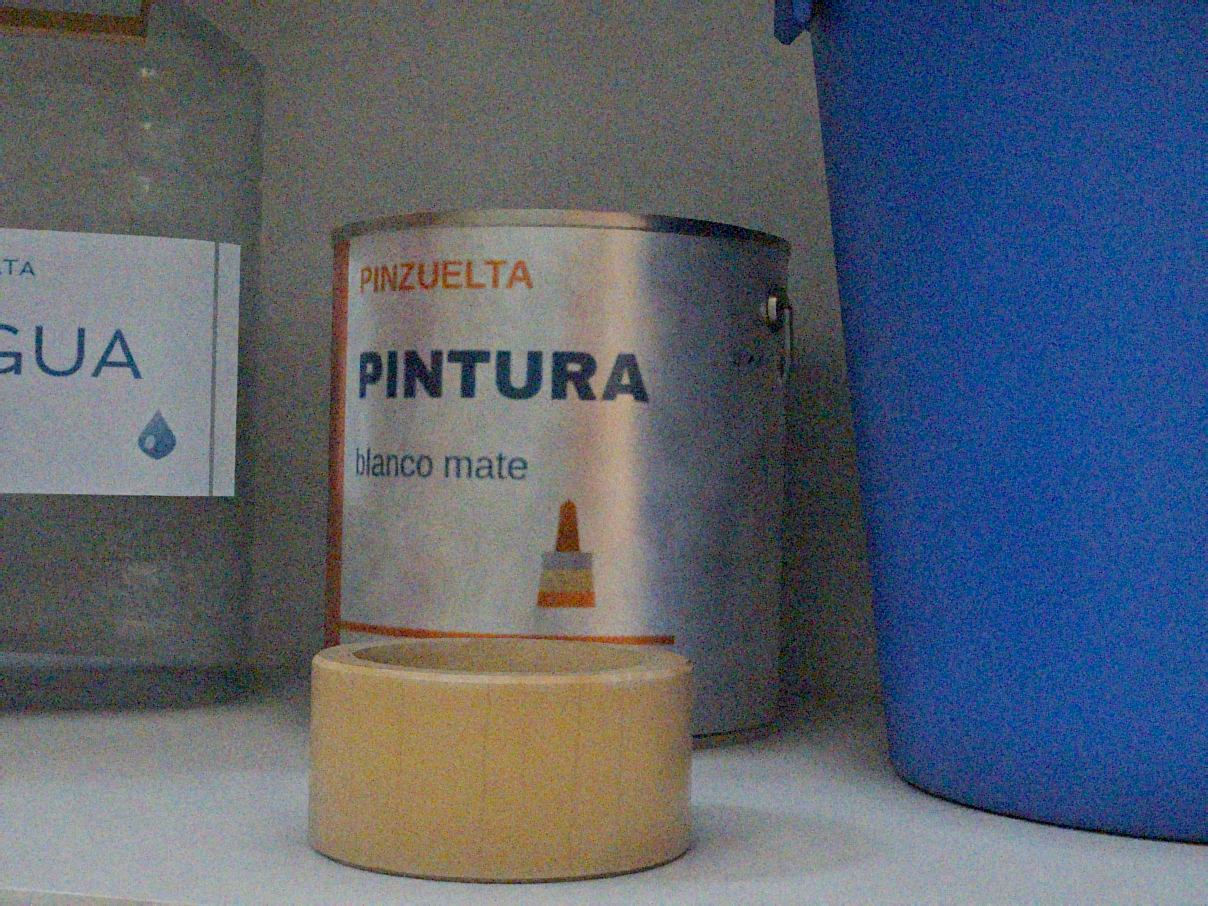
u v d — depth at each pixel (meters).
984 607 0.521
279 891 0.416
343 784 0.444
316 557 0.894
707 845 0.478
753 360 0.662
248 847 0.462
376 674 0.437
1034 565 0.507
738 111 0.848
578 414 0.626
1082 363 0.491
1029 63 0.492
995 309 0.507
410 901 0.409
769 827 0.504
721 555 0.649
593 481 0.627
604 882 0.432
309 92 0.899
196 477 0.716
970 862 0.464
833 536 0.834
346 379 0.670
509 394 0.627
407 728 0.432
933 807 0.540
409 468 0.641
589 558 0.626
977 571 0.522
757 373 0.665
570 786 0.431
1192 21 0.468
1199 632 0.484
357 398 0.662
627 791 0.440
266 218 0.903
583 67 0.866
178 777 0.561
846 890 0.430
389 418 0.647
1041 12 0.488
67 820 0.491
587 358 0.627
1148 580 0.488
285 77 0.902
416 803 0.431
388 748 0.434
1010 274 0.502
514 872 0.428
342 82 0.895
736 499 0.655
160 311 0.710
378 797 0.436
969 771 0.533
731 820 0.512
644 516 0.632
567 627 0.625
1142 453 0.485
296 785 0.552
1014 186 0.499
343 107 0.895
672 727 0.453
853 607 0.832
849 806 0.538
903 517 0.551
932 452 0.533
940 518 0.533
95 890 0.413
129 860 0.444
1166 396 0.481
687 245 0.639
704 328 0.643
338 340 0.680
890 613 0.568
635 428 0.631
